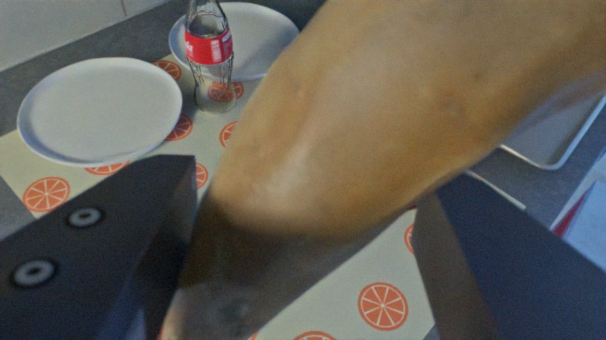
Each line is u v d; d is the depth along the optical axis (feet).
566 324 0.258
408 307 1.387
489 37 0.286
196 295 0.367
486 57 0.288
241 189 0.346
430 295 0.378
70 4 1.993
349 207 0.328
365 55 0.301
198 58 1.628
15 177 1.589
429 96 0.296
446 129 0.303
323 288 1.407
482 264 0.301
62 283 0.264
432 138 0.307
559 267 0.304
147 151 1.664
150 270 0.308
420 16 0.289
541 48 0.286
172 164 0.400
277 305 0.374
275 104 0.335
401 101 0.300
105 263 0.281
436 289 0.363
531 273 0.296
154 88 1.889
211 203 0.366
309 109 0.318
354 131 0.312
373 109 0.306
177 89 1.859
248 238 0.347
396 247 1.516
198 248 0.370
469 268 0.297
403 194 0.335
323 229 0.334
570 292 0.282
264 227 0.341
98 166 1.604
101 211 0.329
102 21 2.150
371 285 1.424
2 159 1.634
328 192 0.323
